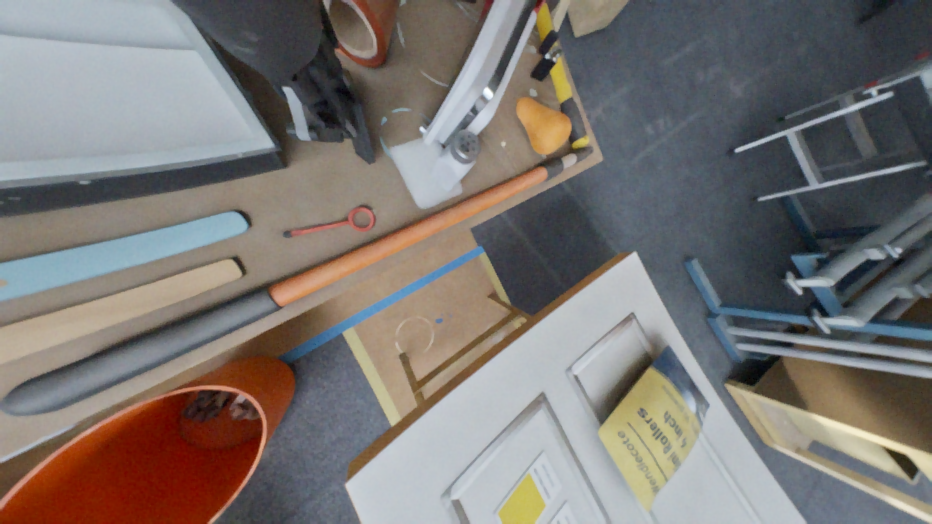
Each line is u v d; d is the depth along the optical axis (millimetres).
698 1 2101
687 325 1778
